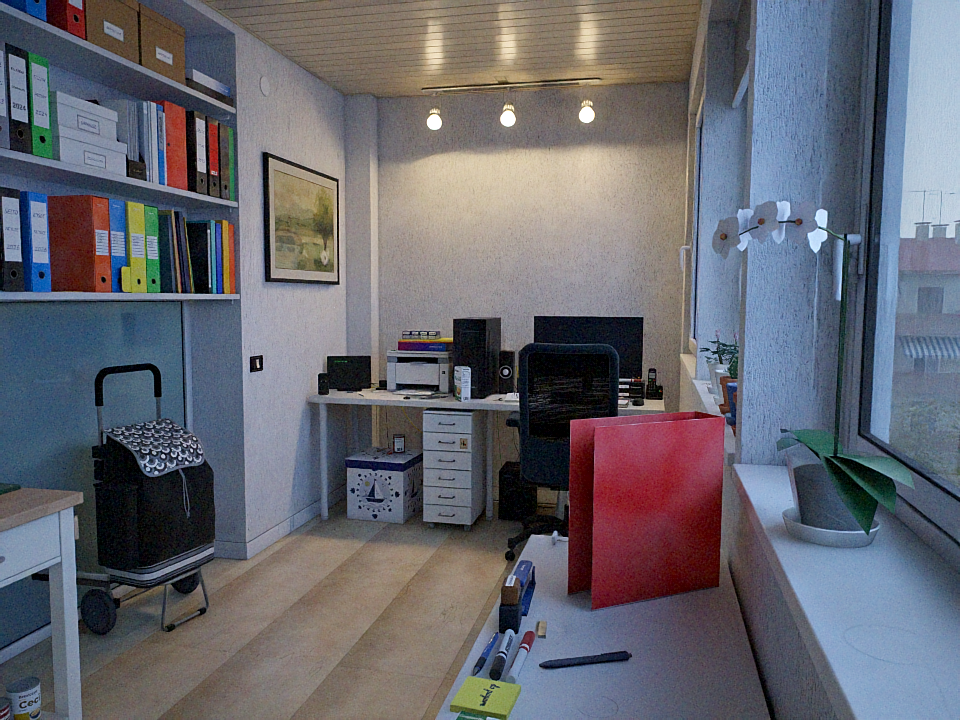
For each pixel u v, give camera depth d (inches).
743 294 57.19
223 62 139.14
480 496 171.67
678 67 162.97
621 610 50.35
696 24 136.72
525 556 60.75
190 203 134.95
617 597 50.84
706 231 111.96
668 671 42.14
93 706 93.88
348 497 173.83
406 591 131.21
